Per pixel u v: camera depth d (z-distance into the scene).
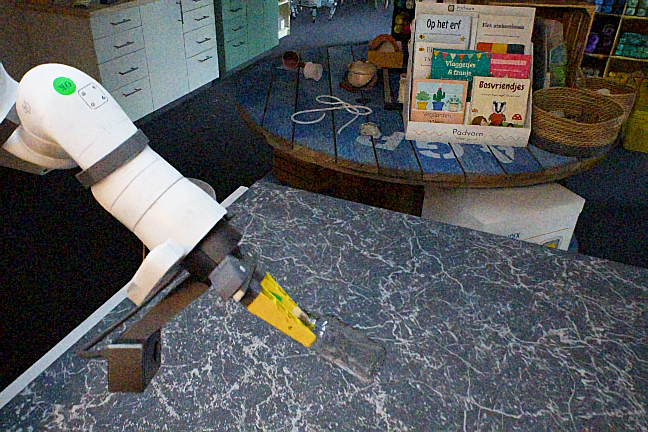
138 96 3.889
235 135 3.982
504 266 1.293
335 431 0.886
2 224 2.867
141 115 3.966
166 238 0.474
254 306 0.476
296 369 0.996
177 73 4.269
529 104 2.093
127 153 0.467
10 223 2.878
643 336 1.104
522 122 2.095
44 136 0.458
